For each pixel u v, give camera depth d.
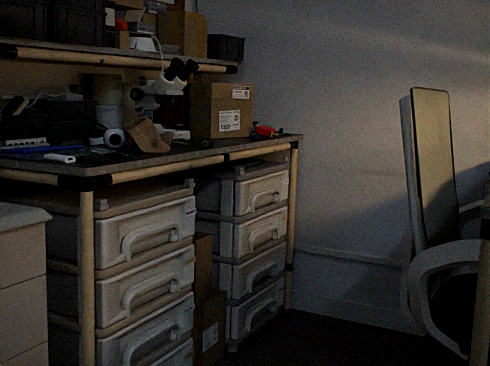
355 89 2.249
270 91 2.413
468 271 1.659
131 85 2.029
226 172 2.011
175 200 1.608
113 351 1.423
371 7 2.181
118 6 1.884
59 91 1.896
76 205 1.387
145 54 1.848
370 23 2.190
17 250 1.210
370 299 2.329
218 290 2.006
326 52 2.283
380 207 2.263
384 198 2.251
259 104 2.444
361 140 2.263
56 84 1.882
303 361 2.004
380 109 2.214
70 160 1.321
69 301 1.446
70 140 1.733
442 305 1.347
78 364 1.460
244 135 2.133
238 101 2.090
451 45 2.070
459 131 2.094
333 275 2.389
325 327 2.296
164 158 1.492
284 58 2.366
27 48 1.443
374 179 2.259
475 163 2.083
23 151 1.417
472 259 1.130
